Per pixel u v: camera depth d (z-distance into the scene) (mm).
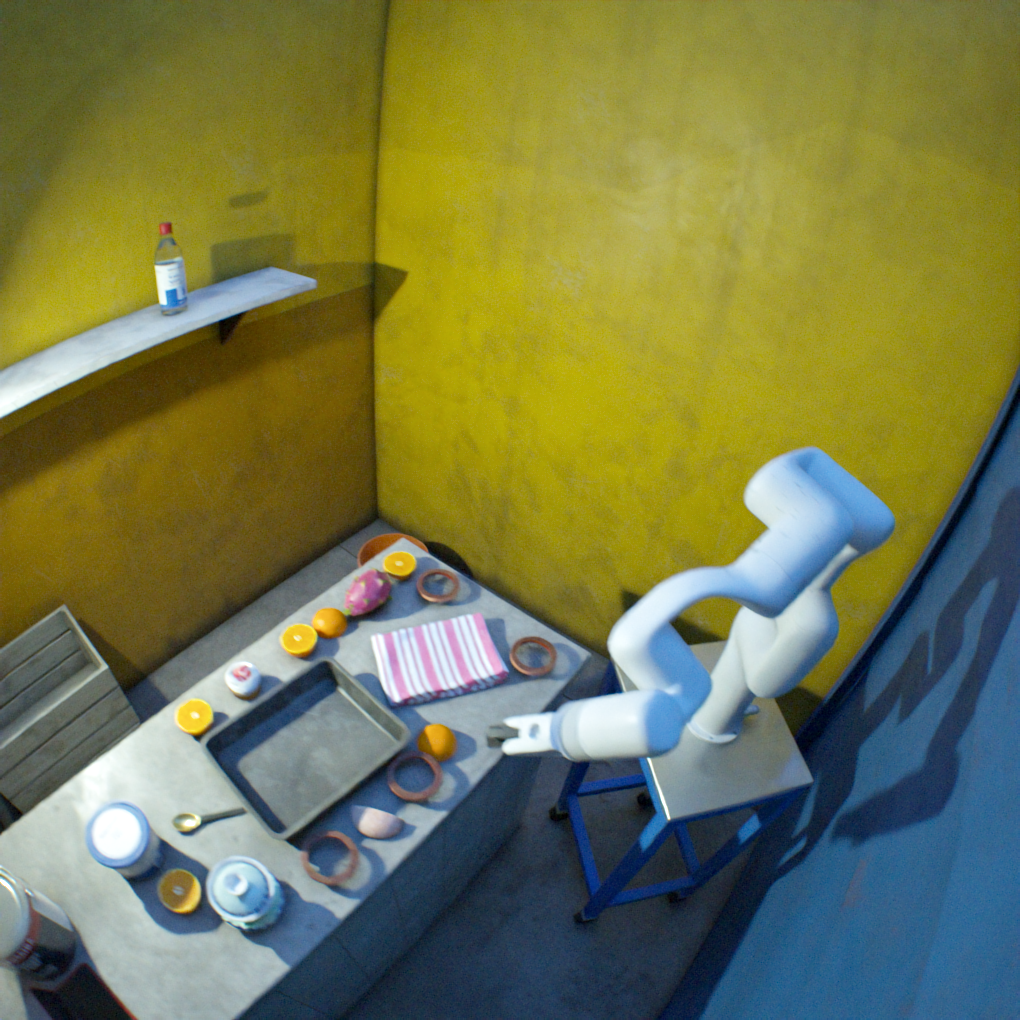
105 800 814
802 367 1347
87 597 1610
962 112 802
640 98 1222
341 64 1441
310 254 1778
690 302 1445
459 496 2357
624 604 2103
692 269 1395
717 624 1892
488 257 1738
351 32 1390
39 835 726
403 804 923
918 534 1338
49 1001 498
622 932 1494
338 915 760
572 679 1177
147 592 1826
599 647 2290
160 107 1098
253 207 1511
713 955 1279
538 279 1678
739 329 1401
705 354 1492
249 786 896
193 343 1583
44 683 1489
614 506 1924
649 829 1059
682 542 1828
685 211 1324
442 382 2114
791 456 727
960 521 1223
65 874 692
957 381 1111
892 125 919
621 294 1550
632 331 1587
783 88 1017
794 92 1008
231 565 2127
